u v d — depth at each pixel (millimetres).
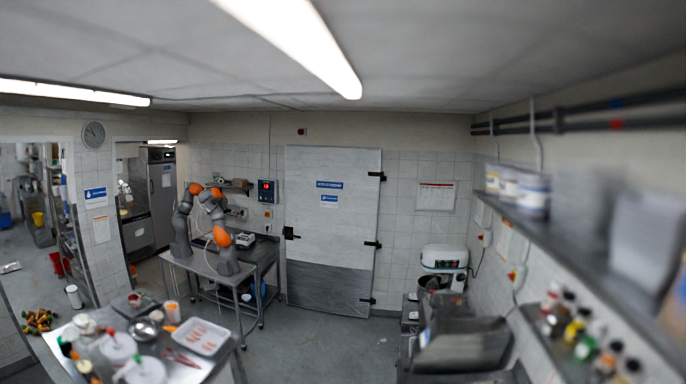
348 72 922
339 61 770
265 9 362
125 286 2023
